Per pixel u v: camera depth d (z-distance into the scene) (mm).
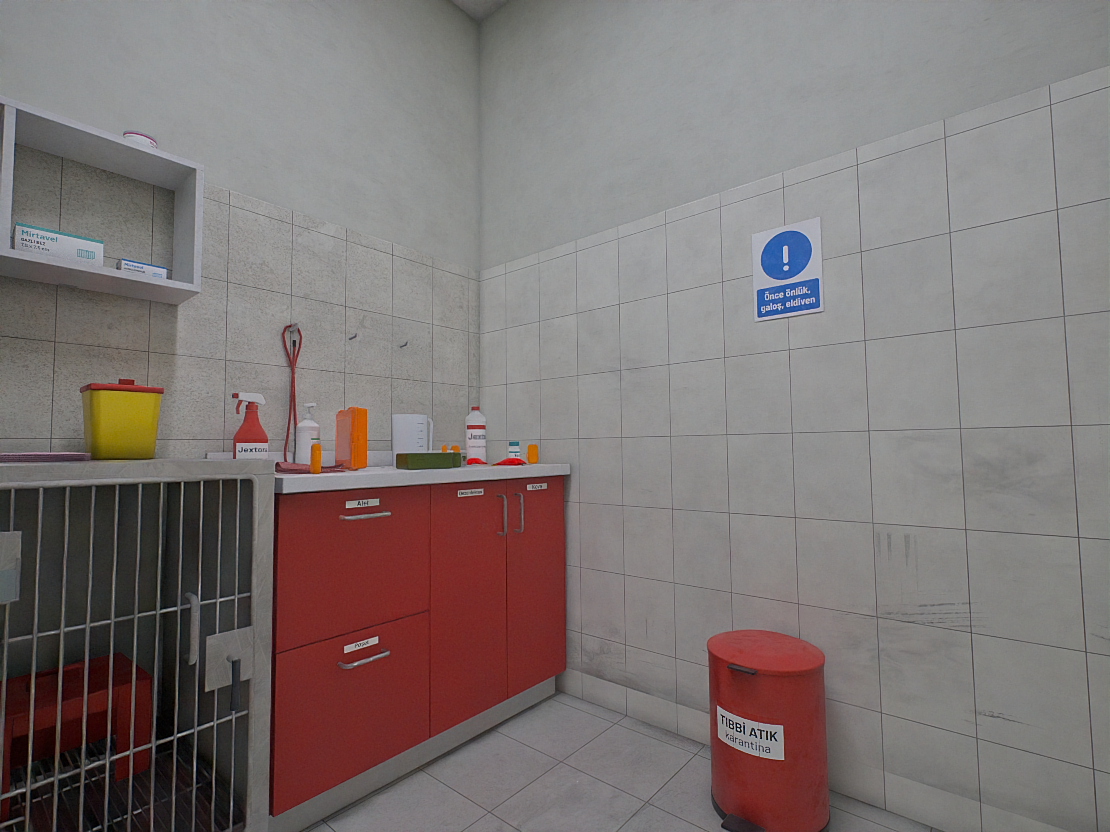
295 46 1927
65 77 1445
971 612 1325
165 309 1587
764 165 1701
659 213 1931
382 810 1446
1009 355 1296
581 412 2126
